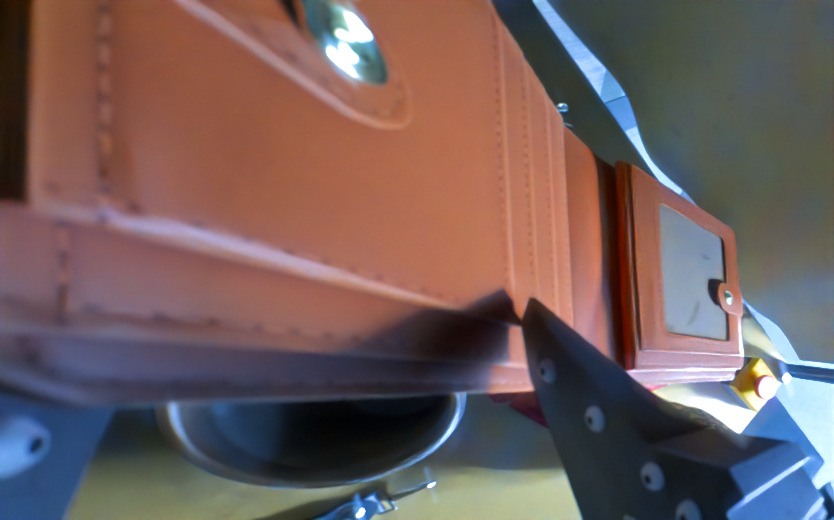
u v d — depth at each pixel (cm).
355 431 24.0
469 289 6.5
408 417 27.0
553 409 7.5
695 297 16.9
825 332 48.9
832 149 25.5
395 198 5.2
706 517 5.5
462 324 6.6
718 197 39.7
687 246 16.7
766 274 42.1
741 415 52.8
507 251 7.6
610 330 13.1
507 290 7.5
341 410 24.4
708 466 5.4
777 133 28.2
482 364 7.1
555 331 7.2
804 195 30.0
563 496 36.3
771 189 32.6
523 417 33.1
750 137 30.2
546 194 9.8
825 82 22.9
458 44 6.7
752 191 34.9
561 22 56.3
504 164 7.8
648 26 28.4
